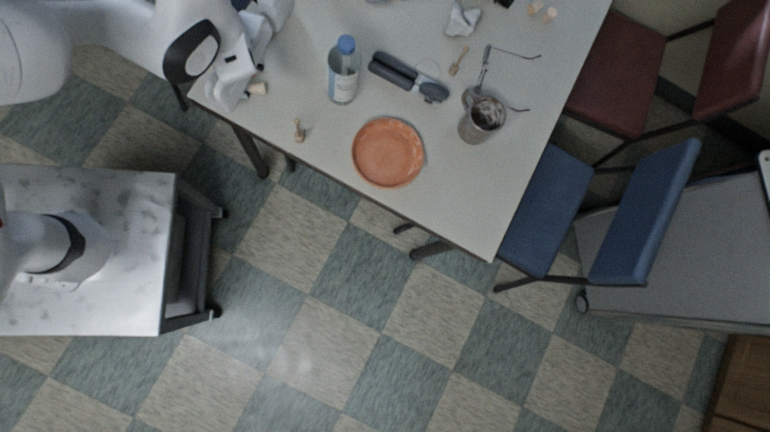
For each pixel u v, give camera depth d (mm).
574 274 1815
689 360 1837
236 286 1596
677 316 1283
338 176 961
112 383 1483
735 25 1221
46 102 1590
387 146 980
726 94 1151
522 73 1075
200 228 1398
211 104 941
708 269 1166
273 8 888
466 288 1732
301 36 998
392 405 1618
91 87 1623
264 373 1565
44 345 1469
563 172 1352
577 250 1834
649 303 1390
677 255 1262
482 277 1750
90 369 1479
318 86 986
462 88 1043
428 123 1015
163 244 1040
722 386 1710
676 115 2019
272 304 1606
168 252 1051
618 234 1093
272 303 1606
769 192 980
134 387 1492
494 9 1091
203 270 1394
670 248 1284
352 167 969
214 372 1539
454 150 1015
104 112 1617
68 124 1590
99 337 1499
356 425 1587
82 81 1622
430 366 1662
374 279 1680
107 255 1010
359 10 1032
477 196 1006
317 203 1690
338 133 977
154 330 1008
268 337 1586
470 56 1060
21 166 1017
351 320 1642
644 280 949
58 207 1016
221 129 1676
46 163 1558
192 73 703
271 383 1563
